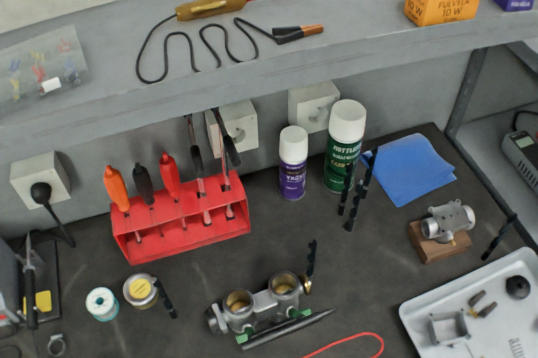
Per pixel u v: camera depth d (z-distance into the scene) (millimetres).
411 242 812
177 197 745
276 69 448
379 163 921
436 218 740
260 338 613
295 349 684
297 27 490
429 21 499
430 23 502
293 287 713
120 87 439
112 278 769
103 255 801
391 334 694
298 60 449
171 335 700
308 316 636
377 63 490
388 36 465
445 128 1081
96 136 428
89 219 856
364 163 942
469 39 511
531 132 1059
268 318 721
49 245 799
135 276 740
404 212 858
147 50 482
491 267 735
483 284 745
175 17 529
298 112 790
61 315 711
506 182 952
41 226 835
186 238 803
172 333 702
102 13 546
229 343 692
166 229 816
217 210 844
